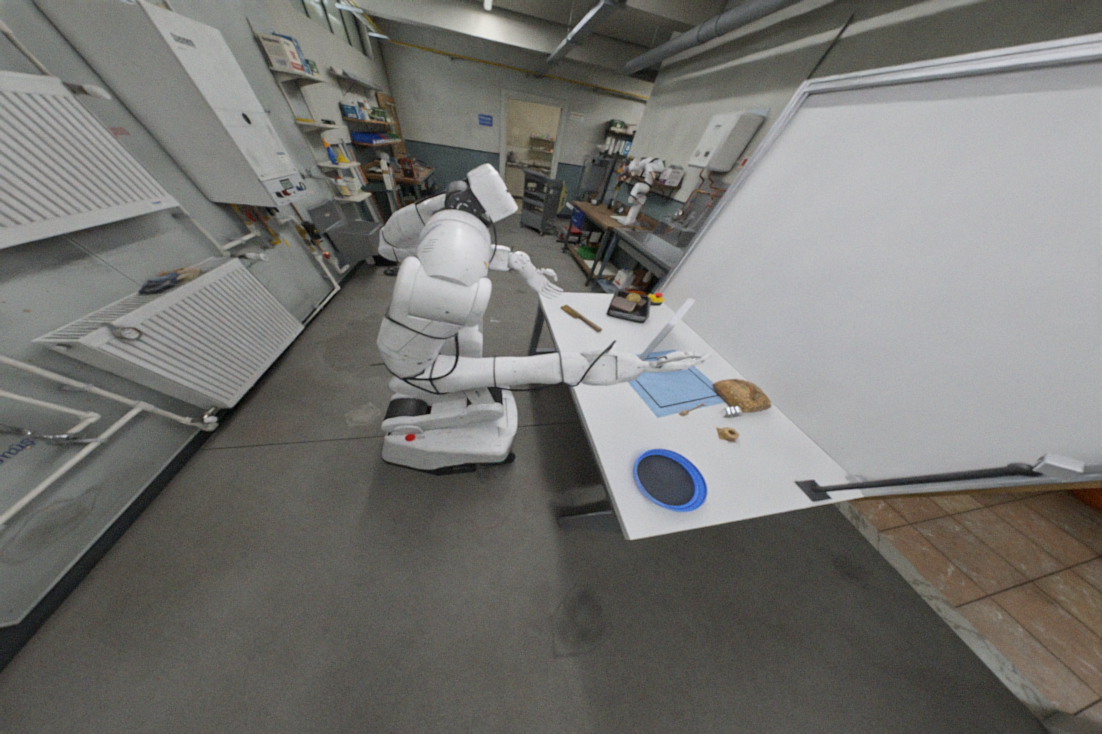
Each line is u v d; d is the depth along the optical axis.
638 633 0.927
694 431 0.778
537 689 0.804
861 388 0.700
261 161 1.239
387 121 3.362
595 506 1.240
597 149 5.009
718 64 1.988
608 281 2.859
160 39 0.872
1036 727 0.874
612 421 0.768
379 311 2.253
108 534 0.919
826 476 0.714
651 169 2.312
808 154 0.796
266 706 0.723
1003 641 1.041
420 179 3.173
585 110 4.495
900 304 0.630
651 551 1.127
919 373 0.605
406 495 1.174
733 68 1.873
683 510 0.579
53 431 0.800
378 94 3.432
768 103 1.654
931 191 0.581
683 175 2.369
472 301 0.309
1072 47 0.428
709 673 0.875
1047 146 0.460
